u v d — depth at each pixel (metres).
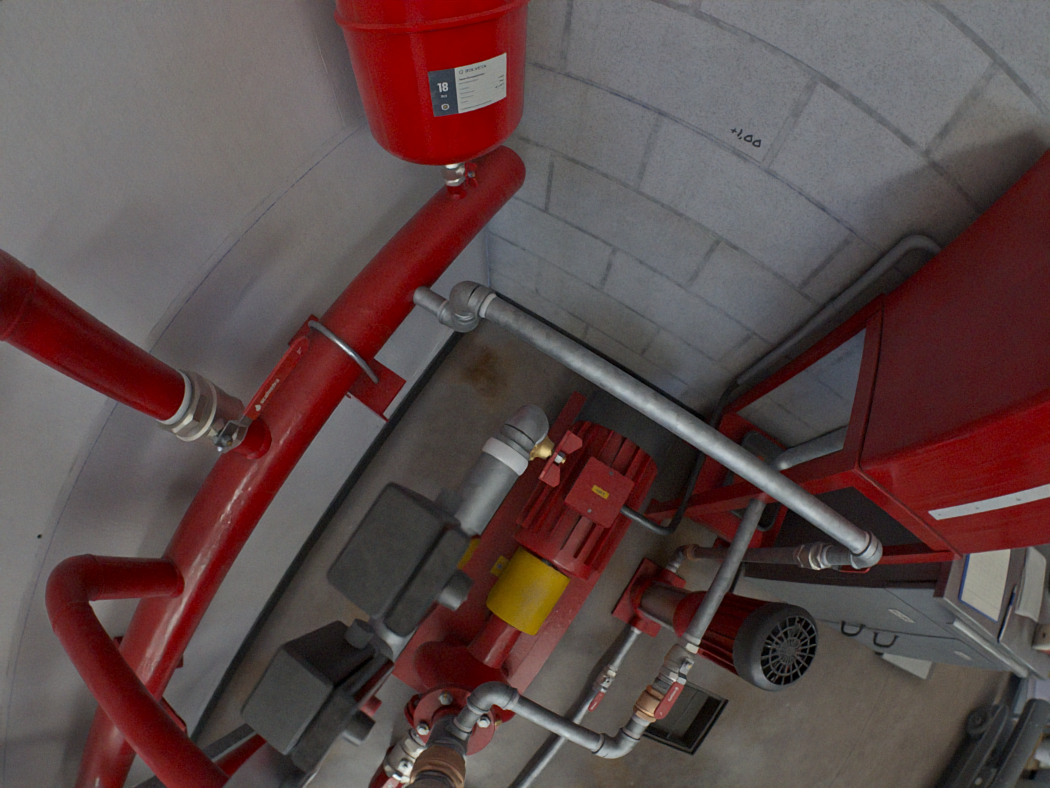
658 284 1.000
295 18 0.346
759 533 1.055
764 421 1.186
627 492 0.915
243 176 0.442
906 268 0.514
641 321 1.175
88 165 0.236
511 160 0.751
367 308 0.629
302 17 0.353
